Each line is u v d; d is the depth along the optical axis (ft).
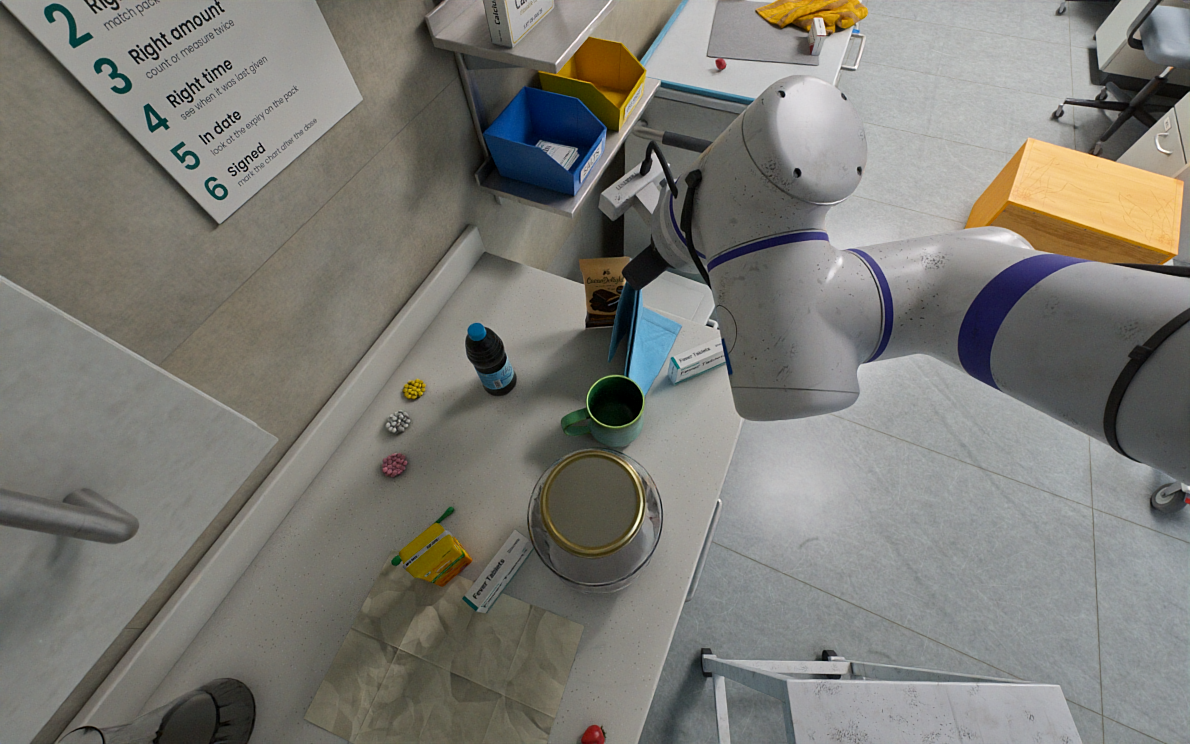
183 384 0.700
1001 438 5.436
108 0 1.206
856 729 2.074
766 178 1.090
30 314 0.522
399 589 2.153
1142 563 4.746
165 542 0.758
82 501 0.609
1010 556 4.820
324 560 2.229
